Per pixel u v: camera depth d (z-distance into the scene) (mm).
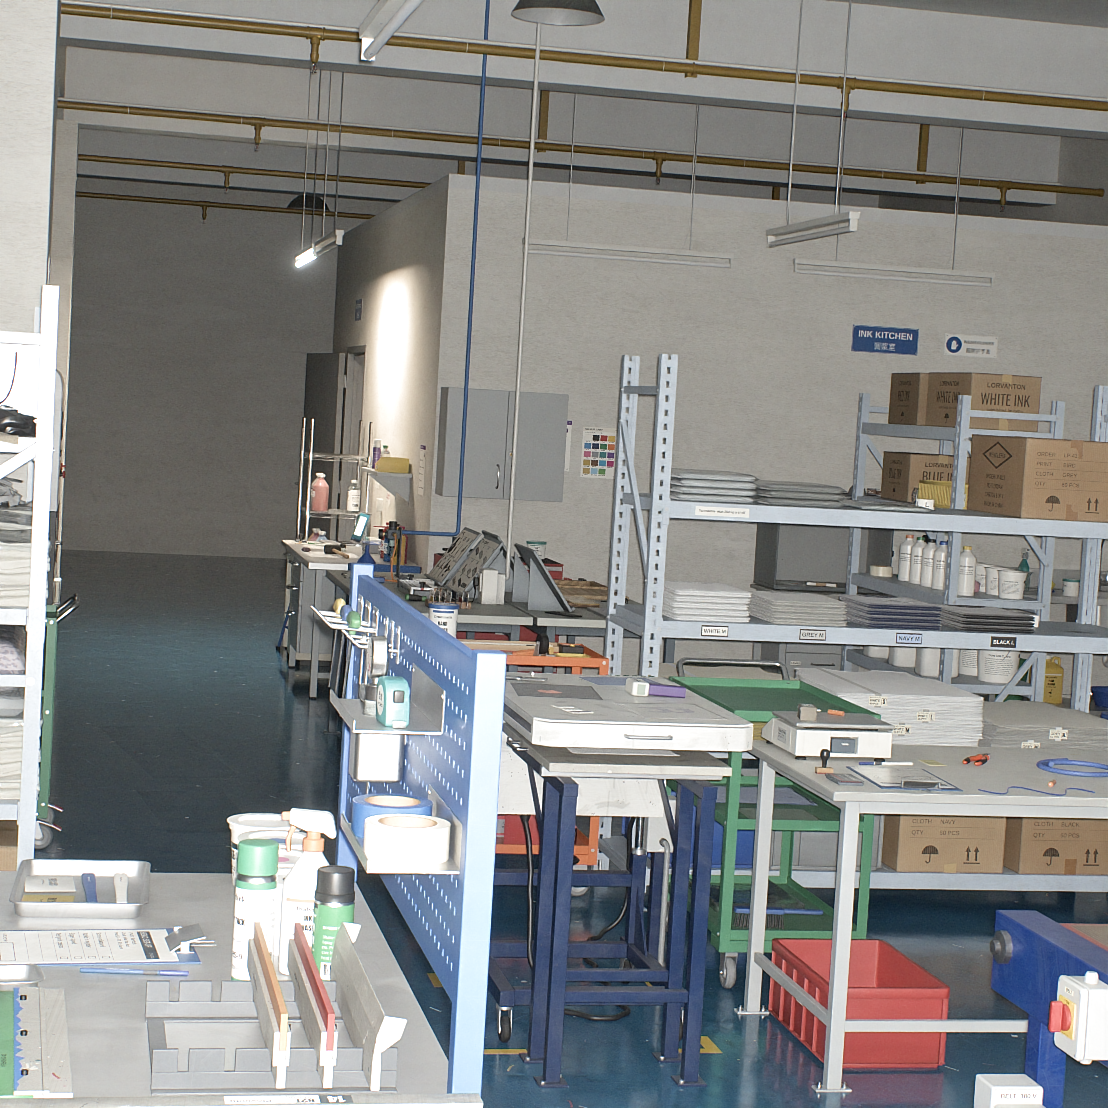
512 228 12750
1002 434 10149
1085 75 12504
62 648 14560
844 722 6388
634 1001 5887
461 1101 2636
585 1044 6242
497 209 12724
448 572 11019
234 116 13784
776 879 7733
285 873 3785
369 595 4057
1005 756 6661
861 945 6714
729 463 13127
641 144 15977
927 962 7436
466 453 12511
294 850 3947
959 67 12346
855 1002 6156
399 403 14269
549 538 12935
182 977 3532
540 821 6138
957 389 10344
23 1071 2927
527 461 12587
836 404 13238
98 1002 3365
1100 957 4118
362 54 5574
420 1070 3119
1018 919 4395
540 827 6134
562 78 11887
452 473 12503
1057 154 16644
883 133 16349
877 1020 5973
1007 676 10336
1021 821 8251
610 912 7886
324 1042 2921
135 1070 3046
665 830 7025
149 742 10991
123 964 3585
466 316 12733
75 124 15003
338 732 11602
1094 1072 6278
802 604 8034
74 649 14544
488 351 12776
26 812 5618
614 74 11944
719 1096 5843
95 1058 3089
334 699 3390
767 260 13081
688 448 13068
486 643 8314
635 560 13053
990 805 5986
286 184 19321
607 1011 6595
